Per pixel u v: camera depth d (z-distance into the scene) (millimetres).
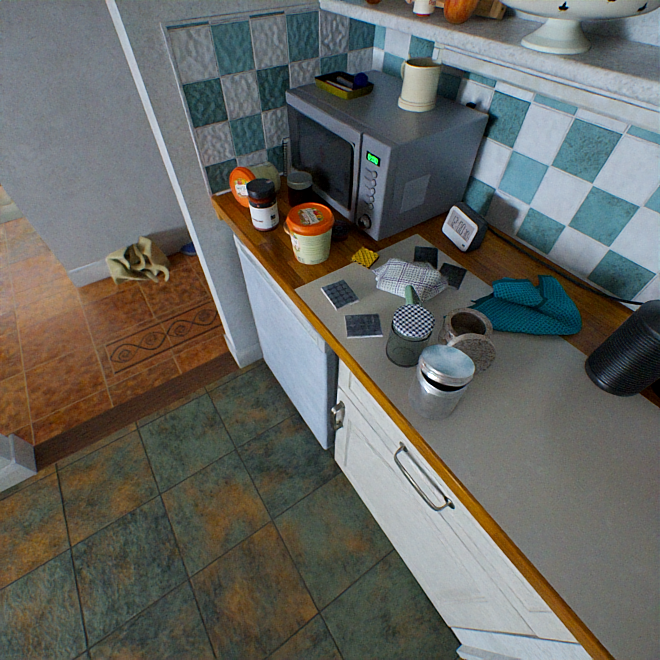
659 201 666
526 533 506
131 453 1495
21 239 2453
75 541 1290
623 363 593
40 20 1382
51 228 1869
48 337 1897
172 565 1242
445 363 555
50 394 1677
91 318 1983
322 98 914
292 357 1213
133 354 1823
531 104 778
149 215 2111
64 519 1336
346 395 895
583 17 488
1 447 1333
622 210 721
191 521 1330
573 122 726
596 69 515
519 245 928
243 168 969
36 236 2474
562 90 589
